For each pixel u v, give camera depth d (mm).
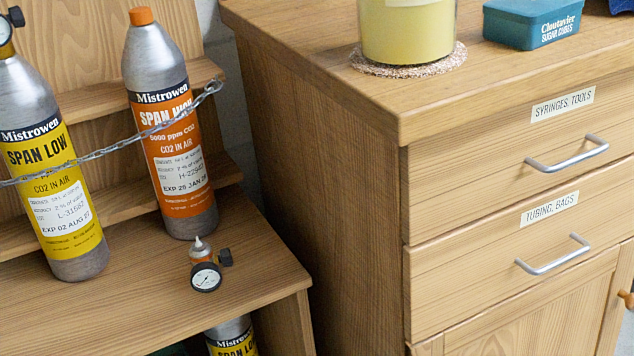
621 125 769
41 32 866
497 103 621
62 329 826
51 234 858
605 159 786
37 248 912
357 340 952
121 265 936
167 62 824
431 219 680
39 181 811
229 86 1064
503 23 684
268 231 976
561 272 867
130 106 885
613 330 1023
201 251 831
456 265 739
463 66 654
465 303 783
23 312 863
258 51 936
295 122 888
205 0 976
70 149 838
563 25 685
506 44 693
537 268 826
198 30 973
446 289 751
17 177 789
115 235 1006
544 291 861
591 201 814
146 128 866
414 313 743
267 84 948
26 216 965
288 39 785
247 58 998
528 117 680
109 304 862
